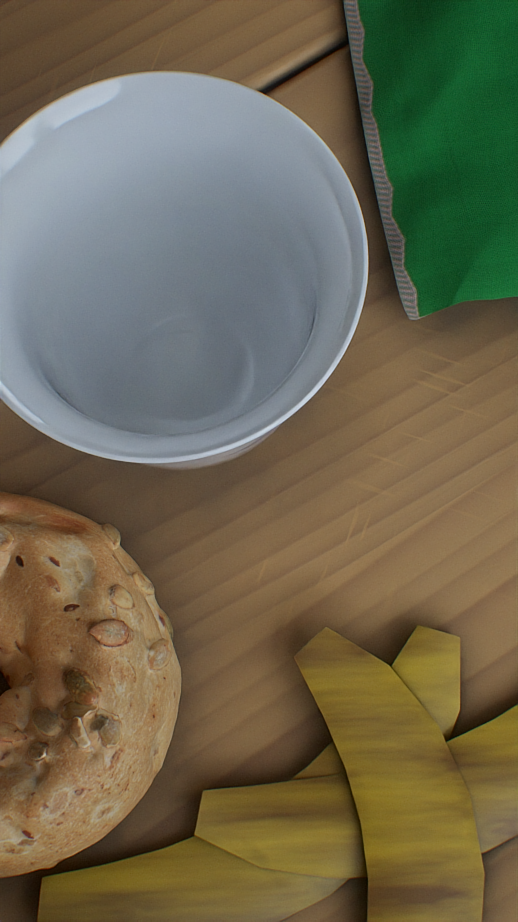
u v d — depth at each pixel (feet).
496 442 2.064
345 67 2.151
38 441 2.083
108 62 2.163
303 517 2.057
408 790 1.964
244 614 2.040
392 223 2.082
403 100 2.114
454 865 1.957
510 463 2.060
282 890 1.976
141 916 1.970
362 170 2.128
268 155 1.857
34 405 1.795
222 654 2.032
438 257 2.060
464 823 1.966
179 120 1.865
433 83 2.110
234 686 2.026
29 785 1.904
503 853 1.983
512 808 1.978
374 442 2.069
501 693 2.014
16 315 1.869
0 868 1.921
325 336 1.805
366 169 2.128
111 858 1.997
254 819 1.973
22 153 1.844
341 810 1.974
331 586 2.042
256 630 2.036
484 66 2.106
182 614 2.042
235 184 1.920
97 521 2.064
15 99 2.159
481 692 2.015
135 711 1.920
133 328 2.065
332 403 2.079
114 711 1.911
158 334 2.071
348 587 2.041
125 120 1.863
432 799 1.965
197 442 1.783
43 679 1.939
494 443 2.064
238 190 1.927
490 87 2.102
